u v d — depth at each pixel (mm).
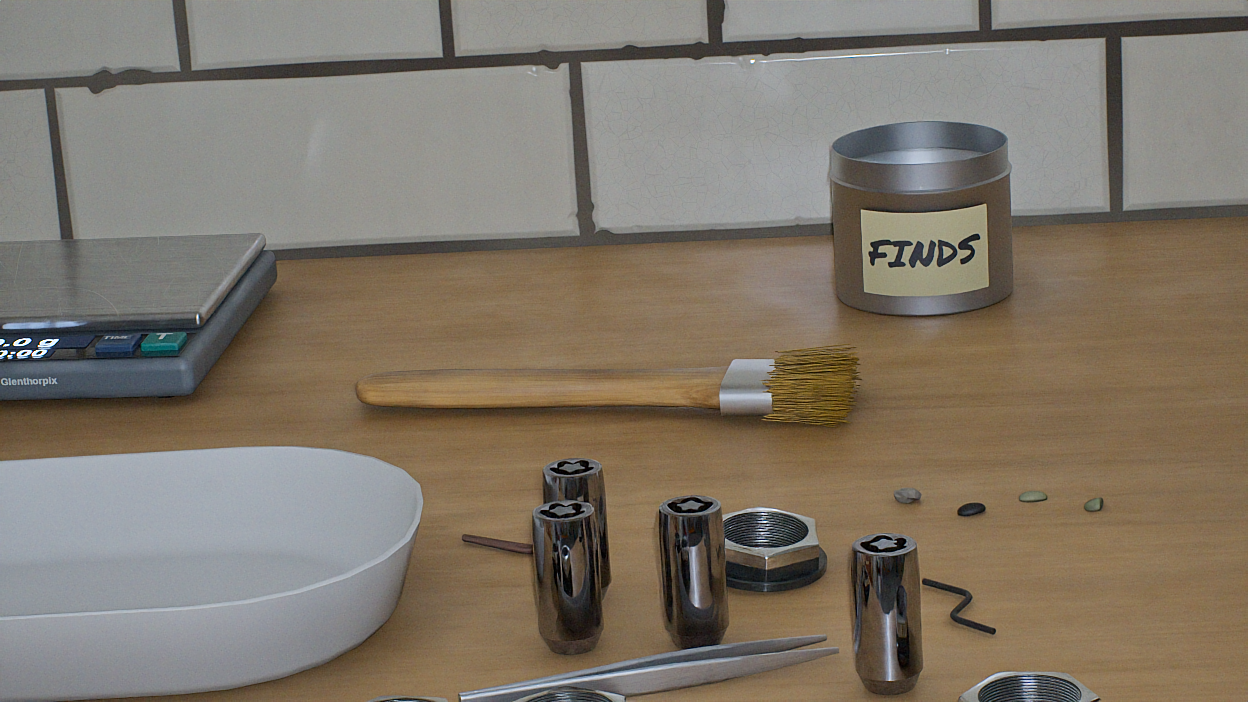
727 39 1439
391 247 1478
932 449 1167
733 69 1443
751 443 1186
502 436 1212
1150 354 1258
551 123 1456
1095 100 1438
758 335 1315
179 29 1452
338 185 1471
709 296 1374
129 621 968
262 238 1412
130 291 1338
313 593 978
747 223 1465
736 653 986
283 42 1451
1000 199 1327
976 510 1098
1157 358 1253
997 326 1306
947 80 1439
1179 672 960
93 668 979
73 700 989
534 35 1444
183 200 1477
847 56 1438
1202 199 1449
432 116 1458
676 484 1149
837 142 1355
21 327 1312
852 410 1216
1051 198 1453
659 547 1089
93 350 1284
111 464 1108
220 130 1466
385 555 998
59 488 1108
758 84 1445
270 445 1220
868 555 942
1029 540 1073
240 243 1401
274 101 1460
